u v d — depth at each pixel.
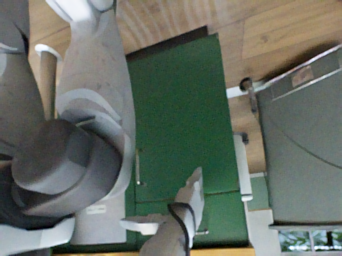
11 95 0.293
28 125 0.309
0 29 0.284
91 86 0.203
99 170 0.183
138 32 0.611
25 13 0.337
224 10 0.569
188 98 0.542
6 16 0.295
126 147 0.232
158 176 0.534
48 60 0.633
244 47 0.711
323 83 0.664
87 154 0.174
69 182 0.164
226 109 0.503
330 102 0.645
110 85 0.224
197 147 0.512
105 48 0.235
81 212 0.601
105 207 0.576
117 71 0.250
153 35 0.626
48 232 0.202
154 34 0.623
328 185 0.624
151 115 0.571
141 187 0.545
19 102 0.302
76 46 0.223
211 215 0.475
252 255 0.418
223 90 0.513
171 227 0.213
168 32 0.621
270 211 3.624
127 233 0.537
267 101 0.805
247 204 3.767
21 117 0.300
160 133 0.552
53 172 0.149
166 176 0.527
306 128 0.689
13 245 0.170
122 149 0.229
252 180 3.807
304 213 0.667
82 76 0.205
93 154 0.176
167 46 0.639
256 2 0.555
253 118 1.317
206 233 0.472
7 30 0.293
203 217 0.480
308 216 0.658
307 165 0.672
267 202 3.664
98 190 0.192
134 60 0.673
